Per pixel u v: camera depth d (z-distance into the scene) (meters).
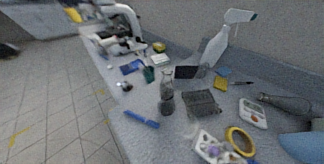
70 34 2.683
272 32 0.285
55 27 2.343
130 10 0.550
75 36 2.738
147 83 0.477
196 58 0.469
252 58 0.349
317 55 0.246
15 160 0.739
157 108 0.260
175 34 0.609
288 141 0.190
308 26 0.232
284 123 0.240
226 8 0.337
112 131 0.932
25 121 0.963
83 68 1.652
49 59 1.818
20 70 1.547
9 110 1.040
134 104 0.266
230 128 0.213
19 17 1.898
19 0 1.801
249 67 0.374
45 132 0.898
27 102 1.123
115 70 0.545
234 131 0.222
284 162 0.181
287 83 0.313
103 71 0.534
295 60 0.281
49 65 1.678
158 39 0.765
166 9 0.547
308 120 0.247
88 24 0.905
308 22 0.229
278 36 0.280
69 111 1.065
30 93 1.221
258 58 0.335
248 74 0.387
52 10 2.158
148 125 0.226
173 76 0.362
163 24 0.641
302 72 0.273
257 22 0.298
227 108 0.267
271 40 0.297
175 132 0.216
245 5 0.296
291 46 0.272
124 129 0.217
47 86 1.320
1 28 2.054
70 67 1.659
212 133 0.217
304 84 0.283
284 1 0.238
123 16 0.917
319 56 0.244
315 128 0.213
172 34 0.631
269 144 0.204
